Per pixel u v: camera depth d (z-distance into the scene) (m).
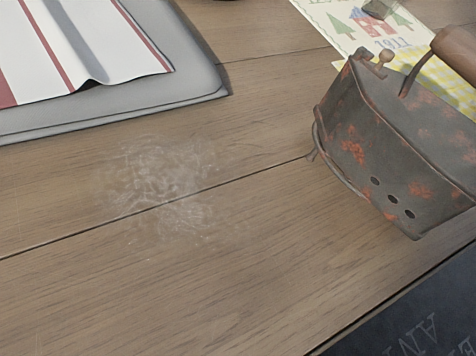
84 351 0.263
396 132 0.321
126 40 0.445
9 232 0.297
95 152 0.362
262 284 0.326
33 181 0.328
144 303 0.292
